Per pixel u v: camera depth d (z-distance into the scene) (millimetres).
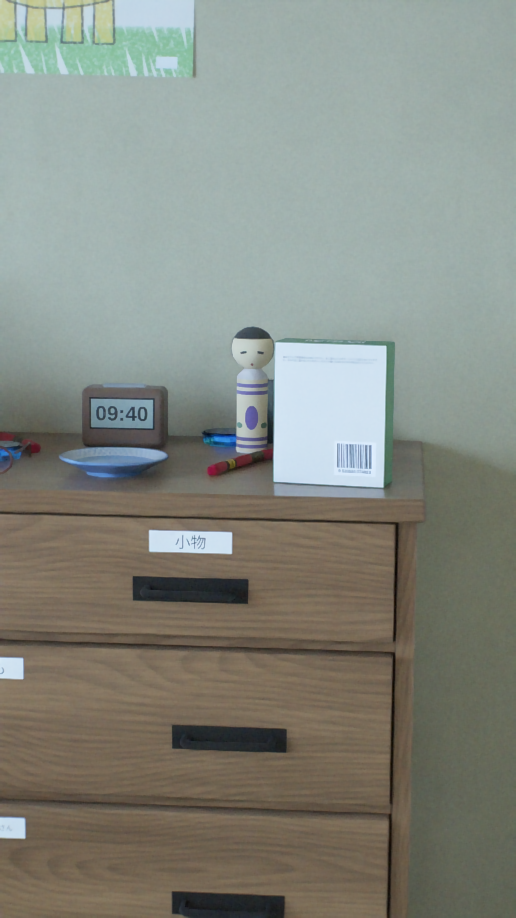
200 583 1810
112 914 1875
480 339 2168
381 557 1791
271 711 1826
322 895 1851
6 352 2222
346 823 1837
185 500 1796
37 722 1850
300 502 1786
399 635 1816
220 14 2136
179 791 1848
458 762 2251
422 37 2119
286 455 1856
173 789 1848
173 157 2167
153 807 1867
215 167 2164
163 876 1863
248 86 2146
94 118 2168
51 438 2174
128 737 1844
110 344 2209
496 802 2255
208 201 2171
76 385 2220
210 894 1860
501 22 2109
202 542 1805
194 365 2203
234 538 1801
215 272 2184
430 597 2222
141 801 1870
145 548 1811
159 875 1864
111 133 2169
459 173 2140
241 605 1812
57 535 1817
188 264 2185
